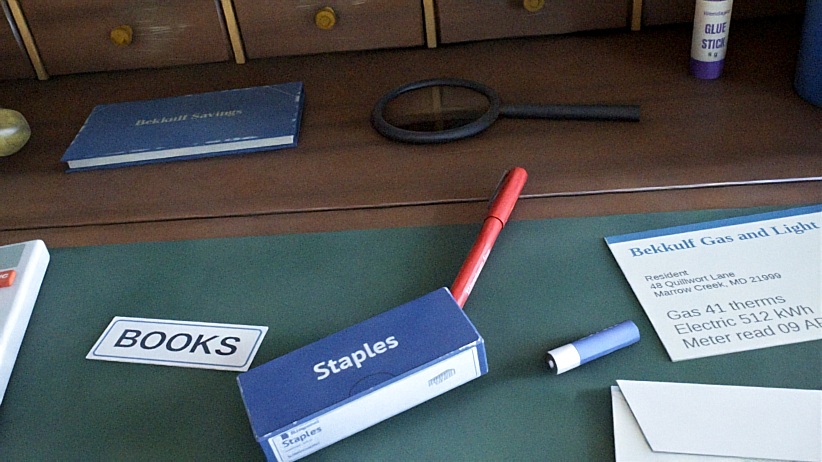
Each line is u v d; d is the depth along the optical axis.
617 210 0.439
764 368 0.333
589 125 0.522
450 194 0.471
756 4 0.624
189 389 0.360
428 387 0.325
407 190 0.480
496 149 0.510
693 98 0.537
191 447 0.332
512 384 0.341
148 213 0.492
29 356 0.391
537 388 0.338
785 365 0.333
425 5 0.641
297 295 0.408
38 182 0.541
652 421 0.311
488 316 0.379
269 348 0.377
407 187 0.483
